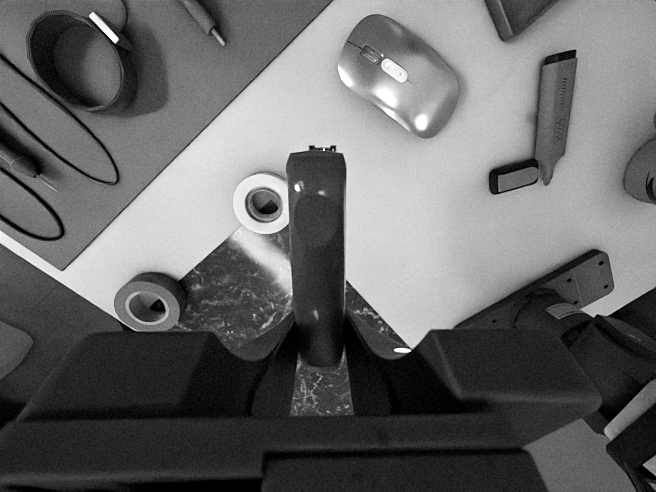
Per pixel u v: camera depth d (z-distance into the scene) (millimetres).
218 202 256
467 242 300
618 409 214
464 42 226
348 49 210
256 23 205
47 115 214
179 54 208
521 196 285
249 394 59
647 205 306
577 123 262
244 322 309
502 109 250
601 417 211
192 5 189
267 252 279
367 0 209
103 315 1148
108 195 241
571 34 232
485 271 318
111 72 208
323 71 224
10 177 226
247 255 278
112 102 200
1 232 246
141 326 275
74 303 1113
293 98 229
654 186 259
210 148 237
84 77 207
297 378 351
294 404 369
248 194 245
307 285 90
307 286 91
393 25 202
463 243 300
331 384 362
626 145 276
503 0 215
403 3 212
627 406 201
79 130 220
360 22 205
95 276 271
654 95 259
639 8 230
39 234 248
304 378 352
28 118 214
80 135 222
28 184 232
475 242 301
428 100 222
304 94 229
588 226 308
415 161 260
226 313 302
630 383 209
